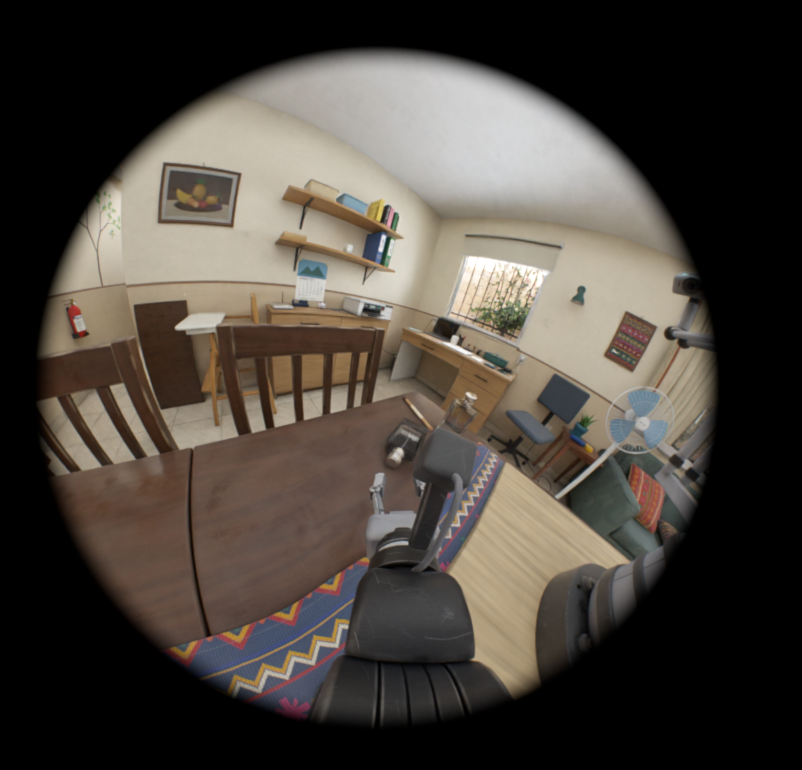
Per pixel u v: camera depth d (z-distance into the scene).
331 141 0.675
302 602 0.101
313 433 0.313
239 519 0.152
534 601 0.095
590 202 0.451
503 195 0.892
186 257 0.670
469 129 0.424
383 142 0.694
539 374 1.349
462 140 0.523
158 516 0.105
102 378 0.108
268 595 0.097
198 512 0.135
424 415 0.455
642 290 0.493
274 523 0.165
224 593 0.082
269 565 0.123
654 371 0.527
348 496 0.226
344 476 0.253
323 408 0.487
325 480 0.239
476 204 1.178
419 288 2.184
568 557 0.136
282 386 1.394
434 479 0.070
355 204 0.991
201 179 0.440
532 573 0.127
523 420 1.206
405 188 1.230
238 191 0.628
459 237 1.636
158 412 0.198
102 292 0.632
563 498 1.035
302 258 1.192
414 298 2.235
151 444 0.654
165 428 0.212
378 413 0.417
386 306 1.610
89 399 0.545
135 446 0.169
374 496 0.159
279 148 0.563
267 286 1.154
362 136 0.651
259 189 0.695
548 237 0.959
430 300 2.178
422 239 1.740
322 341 0.393
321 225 1.107
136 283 0.515
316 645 0.069
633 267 0.496
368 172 0.978
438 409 0.500
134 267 0.461
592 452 0.852
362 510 0.212
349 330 0.424
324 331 0.385
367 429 0.360
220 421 1.039
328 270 1.385
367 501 0.225
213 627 0.052
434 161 0.796
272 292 1.205
